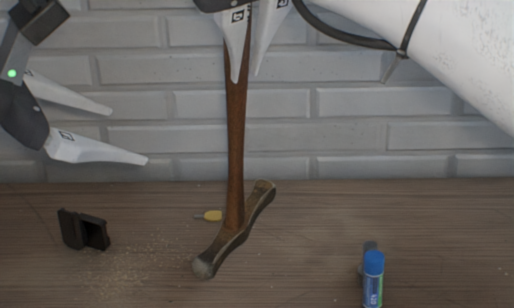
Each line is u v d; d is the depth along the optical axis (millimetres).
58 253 1321
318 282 1252
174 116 1420
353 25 1326
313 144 1441
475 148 1439
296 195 1425
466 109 1399
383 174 1469
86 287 1257
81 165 1471
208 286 1251
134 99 1401
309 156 1456
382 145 1442
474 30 532
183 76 1378
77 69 1374
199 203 1415
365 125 1421
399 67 1364
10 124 823
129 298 1235
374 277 1153
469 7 531
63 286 1260
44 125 815
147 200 1425
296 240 1331
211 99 1398
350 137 1433
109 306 1223
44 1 804
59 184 1469
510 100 535
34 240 1348
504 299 1213
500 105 543
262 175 1475
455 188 1429
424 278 1253
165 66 1369
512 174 1464
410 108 1401
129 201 1424
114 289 1252
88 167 1473
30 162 1471
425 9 545
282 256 1301
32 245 1338
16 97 828
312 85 1385
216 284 1254
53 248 1331
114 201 1426
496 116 555
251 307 1214
